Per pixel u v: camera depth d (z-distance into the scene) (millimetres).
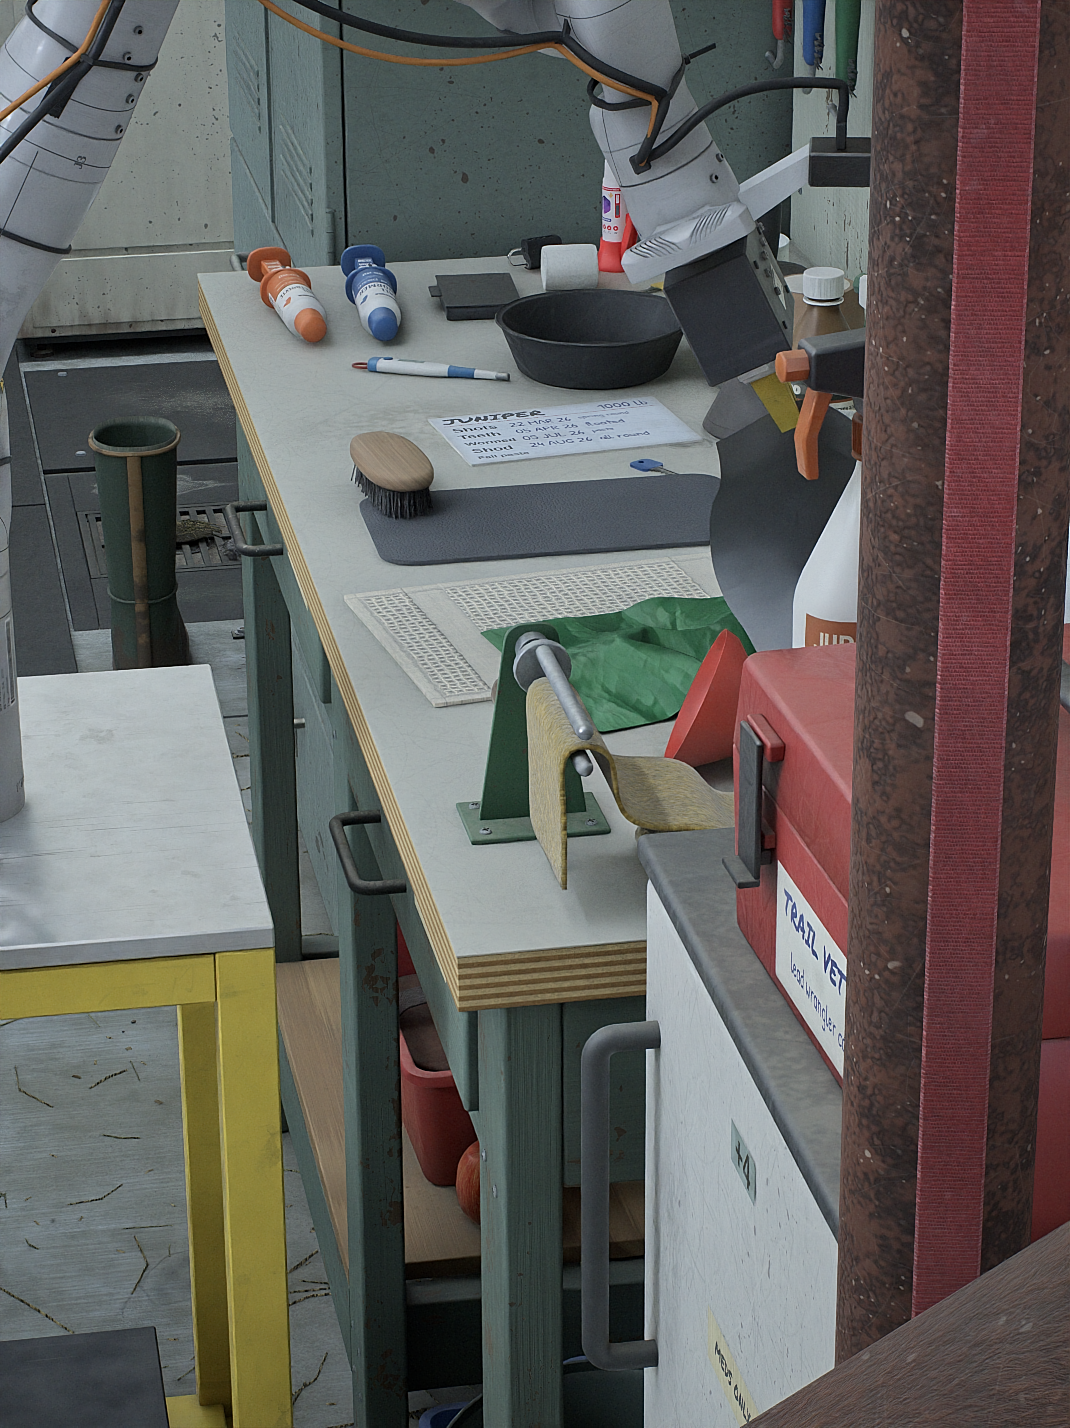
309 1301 3433
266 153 3971
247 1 4086
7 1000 2253
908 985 1338
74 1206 3601
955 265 1193
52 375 6184
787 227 3622
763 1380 1812
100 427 4763
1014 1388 829
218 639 5047
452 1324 3104
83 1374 2741
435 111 3508
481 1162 2274
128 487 4685
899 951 1335
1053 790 1334
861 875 1342
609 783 2122
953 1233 1335
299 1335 3378
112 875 2335
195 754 2519
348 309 3364
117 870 2342
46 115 2195
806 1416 852
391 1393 3059
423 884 2224
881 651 1299
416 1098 3203
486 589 2660
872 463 1281
